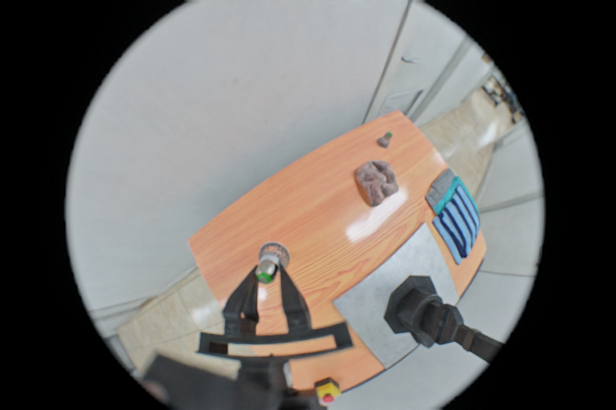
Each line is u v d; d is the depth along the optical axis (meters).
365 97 0.448
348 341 0.081
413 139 0.445
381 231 0.385
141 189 0.227
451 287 0.313
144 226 0.315
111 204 0.165
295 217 0.403
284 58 0.199
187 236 0.579
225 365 0.904
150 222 0.328
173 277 0.916
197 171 0.336
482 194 1.017
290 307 0.105
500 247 0.456
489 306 0.273
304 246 0.387
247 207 0.415
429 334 0.196
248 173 0.508
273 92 0.271
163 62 0.081
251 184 0.587
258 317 0.137
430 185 0.405
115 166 0.132
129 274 0.395
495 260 0.444
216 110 0.229
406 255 0.351
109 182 0.135
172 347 0.914
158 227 0.377
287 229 0.397
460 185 0.336
